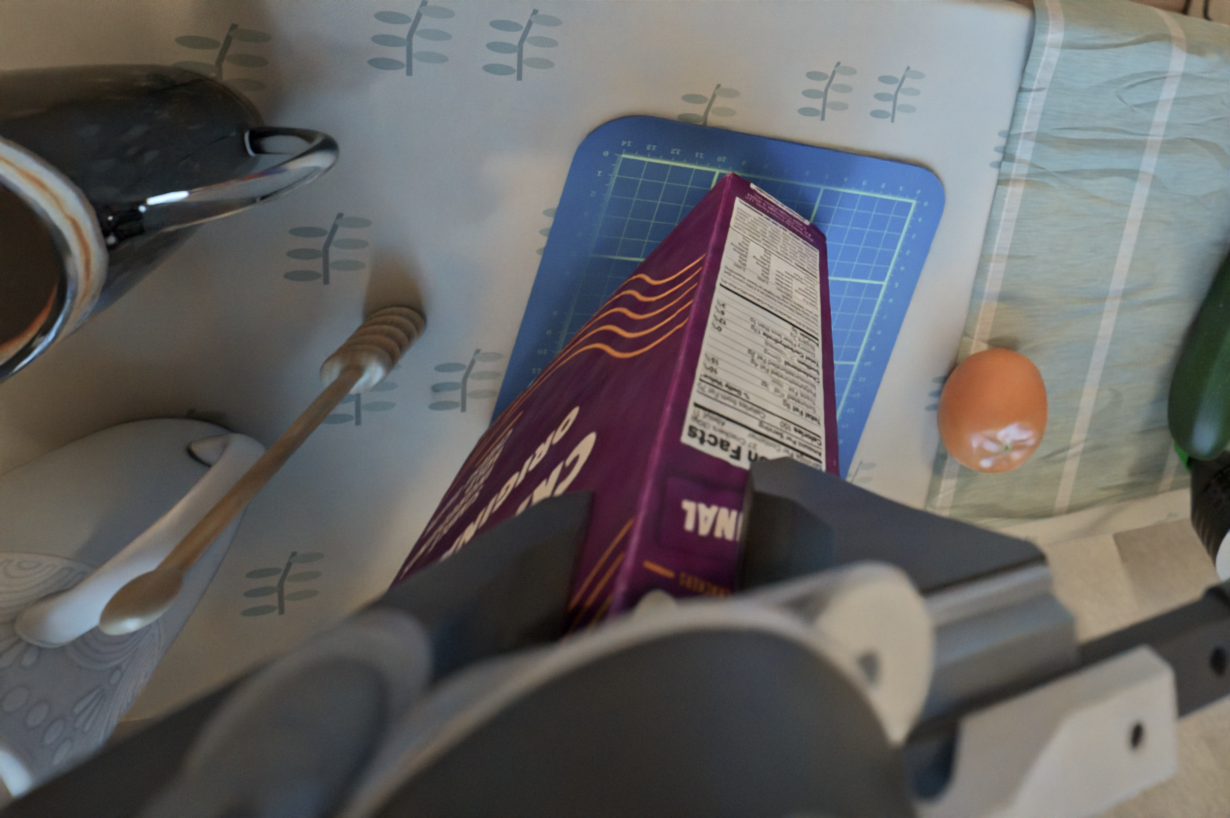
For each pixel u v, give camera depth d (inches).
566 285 10.60
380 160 9.39
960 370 13.28
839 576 2.82
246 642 10.04
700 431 6.20
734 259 9.01
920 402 13.99
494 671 2.26
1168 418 15.81
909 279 13.08
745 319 8.11
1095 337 15.49
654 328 7.90
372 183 9.41
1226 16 50.71
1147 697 3.16
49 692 6.47
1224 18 50.89
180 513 7.11
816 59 11.52
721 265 8.63
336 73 8.98
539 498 6.56
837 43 11.61
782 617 2.47
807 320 9.17
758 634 2.29
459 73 9.53
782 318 8.73
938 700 3.01
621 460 5.95
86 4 7.92
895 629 2.68
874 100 12.11
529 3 9.68
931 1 12.13
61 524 7.28
